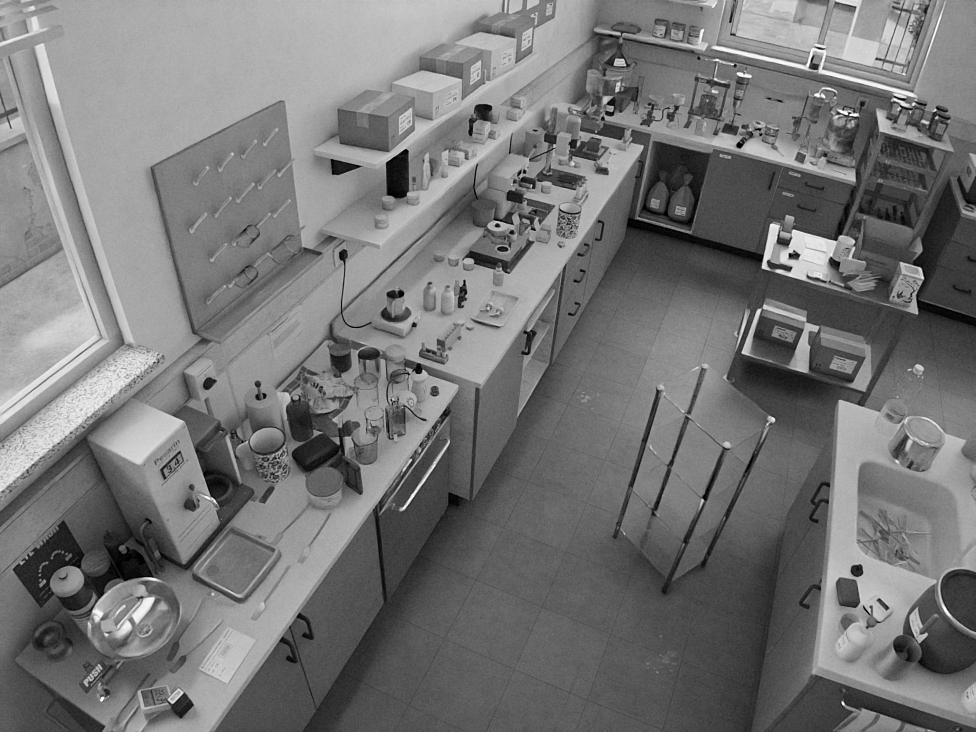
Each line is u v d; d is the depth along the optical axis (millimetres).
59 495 1814
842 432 2737
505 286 3408
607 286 5079
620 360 4430
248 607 2024
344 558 2341
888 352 3746
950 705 1844
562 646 2919
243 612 2010
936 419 4147
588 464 3737
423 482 2696
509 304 3286
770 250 3931
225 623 1978
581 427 3950
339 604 2424
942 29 4469
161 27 1704
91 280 1819
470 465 3220
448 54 2964
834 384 4016
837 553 2274
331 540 2231
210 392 2252
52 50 1438
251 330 2446
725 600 3120
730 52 5139
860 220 5572
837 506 2436
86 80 1552
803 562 2696
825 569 2250
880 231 3807
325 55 2401
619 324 4727
